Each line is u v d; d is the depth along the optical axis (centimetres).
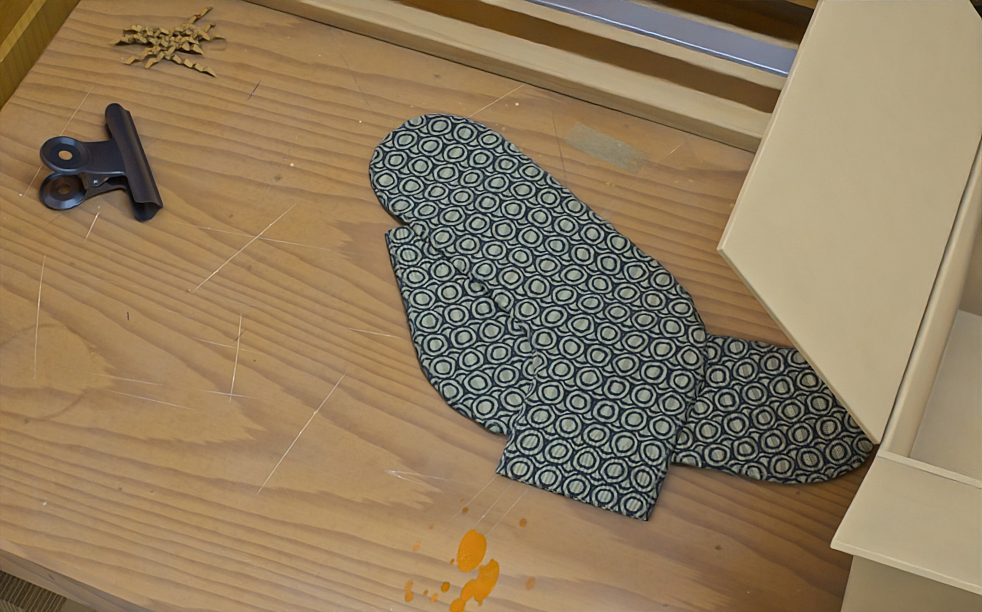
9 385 111.2
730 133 118.2
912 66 89.1
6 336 113.0
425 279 113.7
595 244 114.6
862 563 89.5
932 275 88.0
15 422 109.8
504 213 115.7
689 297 112.6
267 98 122.2
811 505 105.6
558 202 116.4
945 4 91.9
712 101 118.9
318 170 119.0
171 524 106.0
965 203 90.4
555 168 118.5
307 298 113.9
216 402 110.2
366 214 117.0
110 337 112.8
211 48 124.7
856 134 85.2
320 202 117.6
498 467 107.0
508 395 109.2
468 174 117.7
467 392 109.4
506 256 113.8
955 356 110.0
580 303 112.0
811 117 83.0
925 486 80.3
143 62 124.2
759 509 105.5
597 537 104.9
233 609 103.1
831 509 105.4
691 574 103.5
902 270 86.3
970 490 81.1
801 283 81.0
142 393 110.6
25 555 105.5
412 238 115.3
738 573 103.5
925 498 78.8
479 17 123.2
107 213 117.7
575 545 104.7
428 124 119.9
